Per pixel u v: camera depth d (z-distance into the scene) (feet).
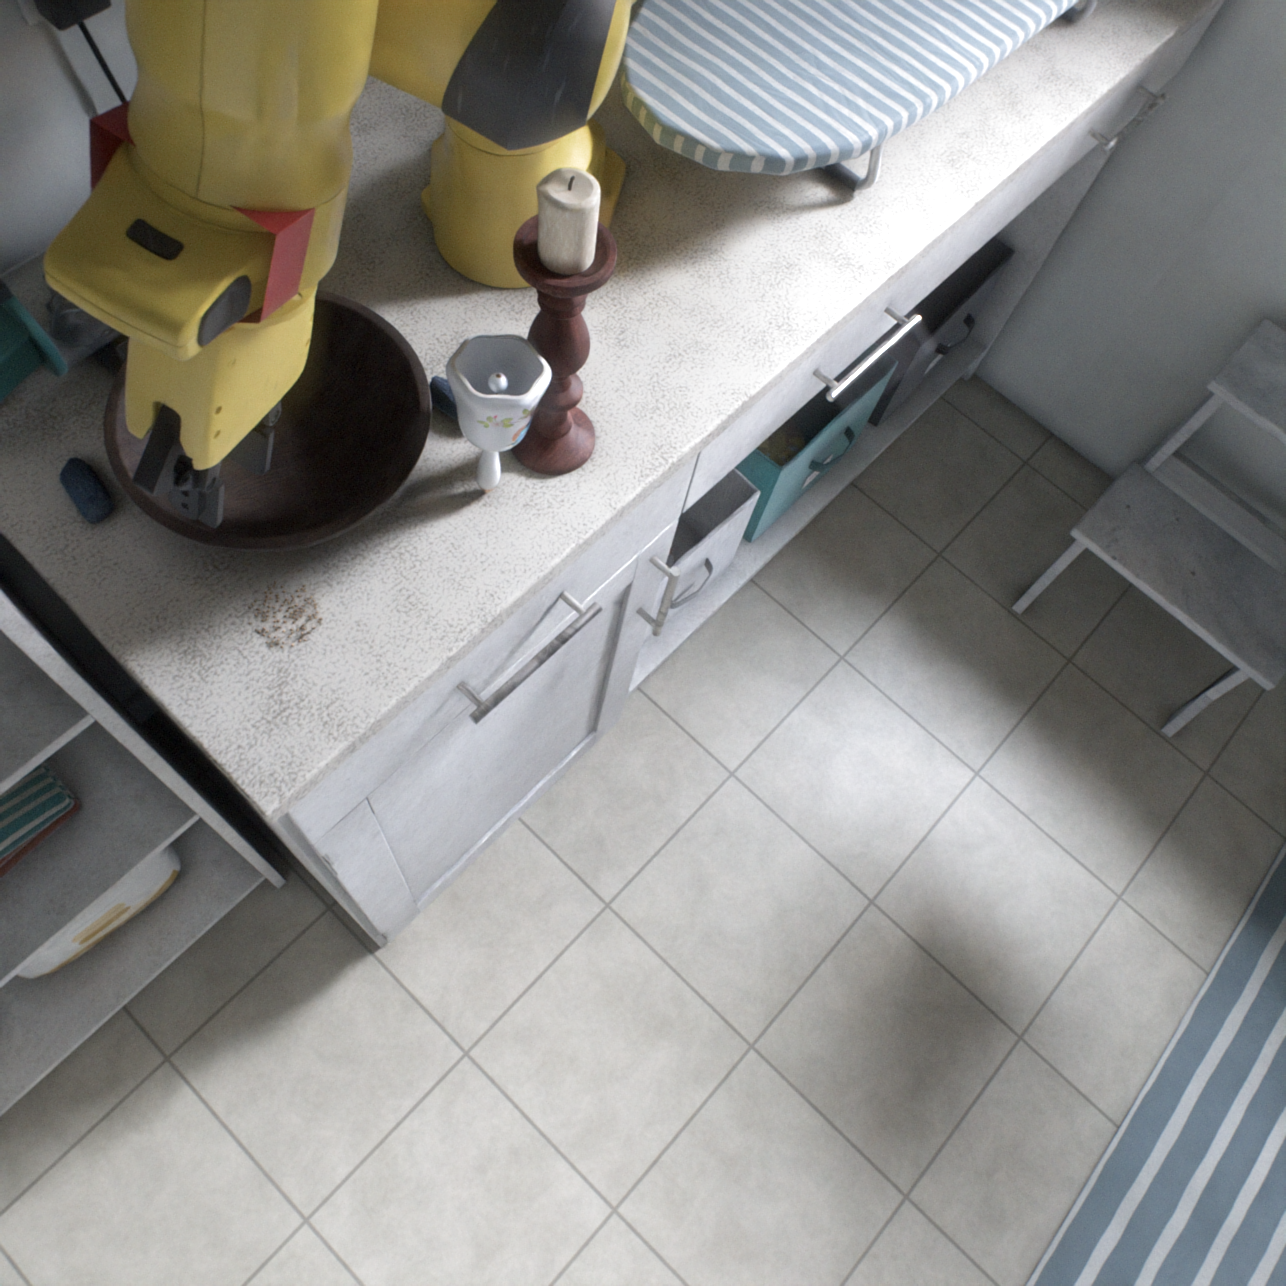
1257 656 5.455
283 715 2.617
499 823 5.004
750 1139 5.030
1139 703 6.199
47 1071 4.561
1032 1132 5.165
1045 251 5.979
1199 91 4.922
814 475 5.958
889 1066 5.229
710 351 3.215
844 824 5.719
